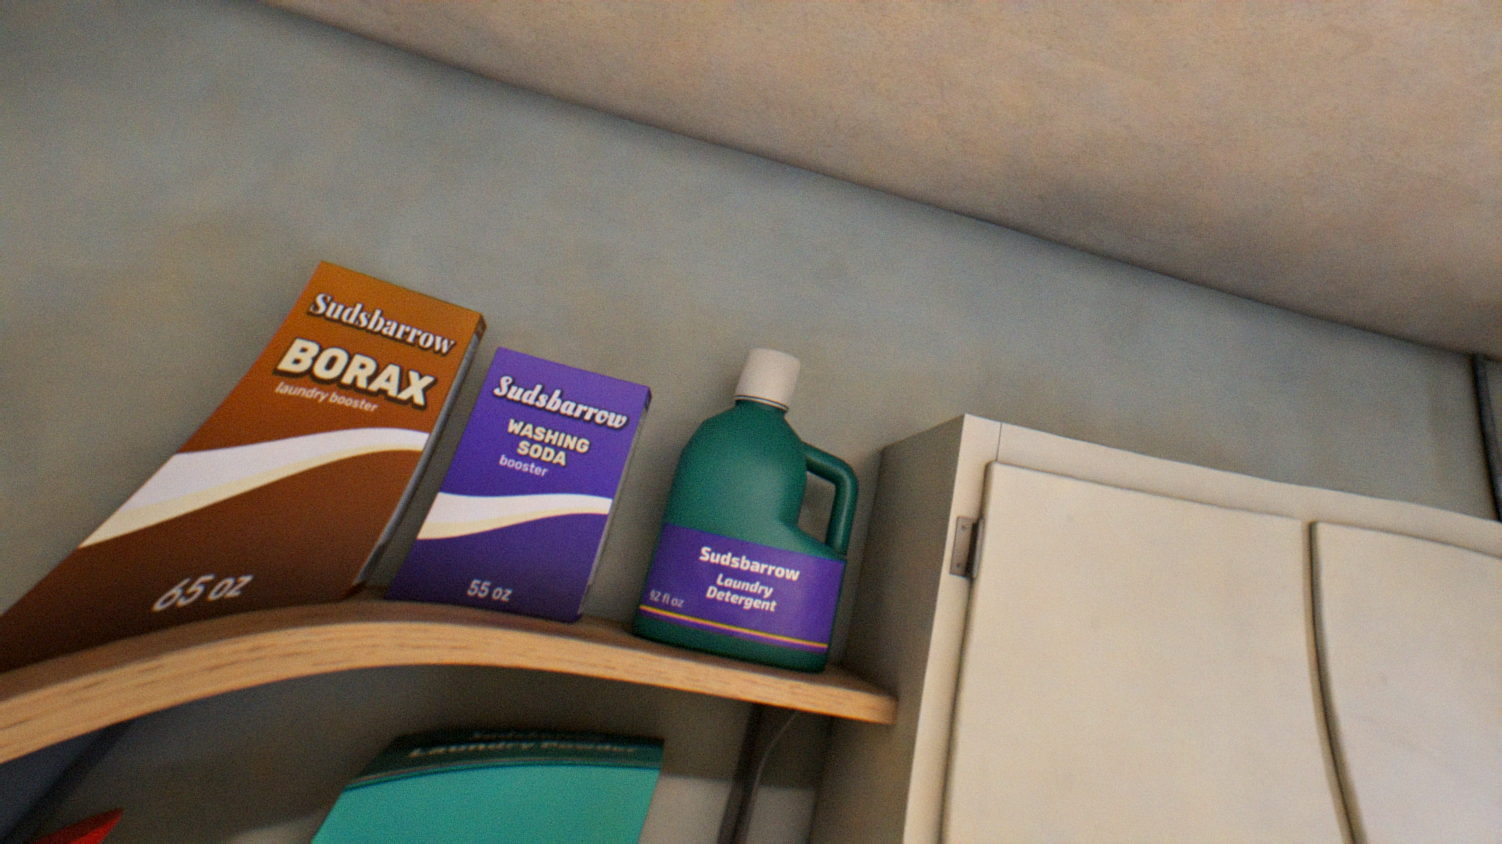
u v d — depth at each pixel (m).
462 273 0.966
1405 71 0.777
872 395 1.045
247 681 0.594
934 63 0.898
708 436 0.835
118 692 0.589
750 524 0.788
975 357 1.113
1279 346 1.271
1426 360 1.344
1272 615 0.742
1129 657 0.687
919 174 1.130
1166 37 0.794
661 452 0.935
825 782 0.797
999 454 0.766
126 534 0.689
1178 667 0.694
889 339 1.089
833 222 1.149
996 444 0.770
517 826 0.661
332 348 0.773
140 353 0.836
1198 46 0.797
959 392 1.082
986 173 1.094
